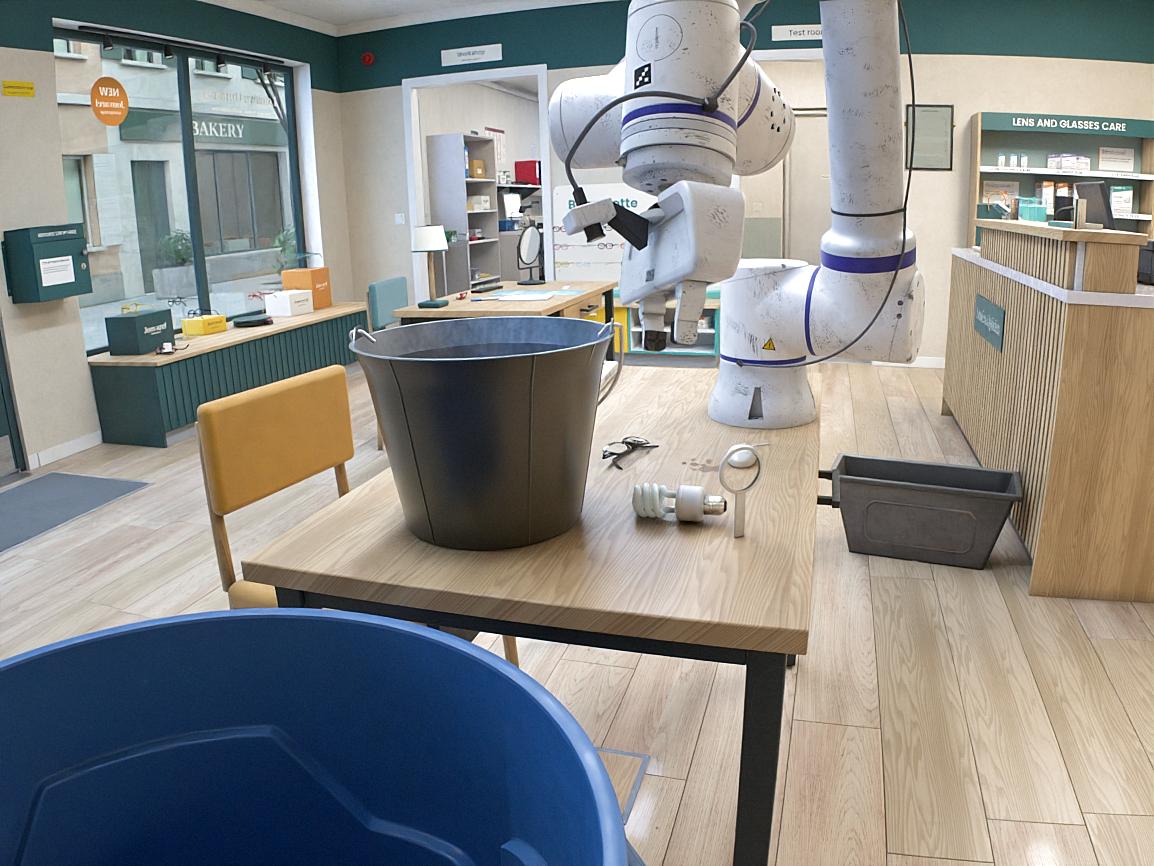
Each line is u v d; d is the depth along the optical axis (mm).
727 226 580
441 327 1107
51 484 3530
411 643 698
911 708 1785
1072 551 2189
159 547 2815
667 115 626
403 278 4045
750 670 796
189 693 730
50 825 648
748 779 833
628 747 1711
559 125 829
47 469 3778
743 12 989
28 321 3708
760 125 732
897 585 2386
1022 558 2512
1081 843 1313
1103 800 1414
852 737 1699
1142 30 4441
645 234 657
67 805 661
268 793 758
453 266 7952
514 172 9912
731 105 644
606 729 1777
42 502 3288
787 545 922
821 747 1674
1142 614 2095
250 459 1500
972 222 4977
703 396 1640
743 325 1382
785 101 776
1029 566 2451
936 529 2461
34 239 3479
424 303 3254
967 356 3545
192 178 4955
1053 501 2170
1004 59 4781
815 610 2266
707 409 1537
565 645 2138
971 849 1343
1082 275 2004
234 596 1468
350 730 752
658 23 631
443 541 941
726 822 1473
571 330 1082
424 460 898
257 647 734
